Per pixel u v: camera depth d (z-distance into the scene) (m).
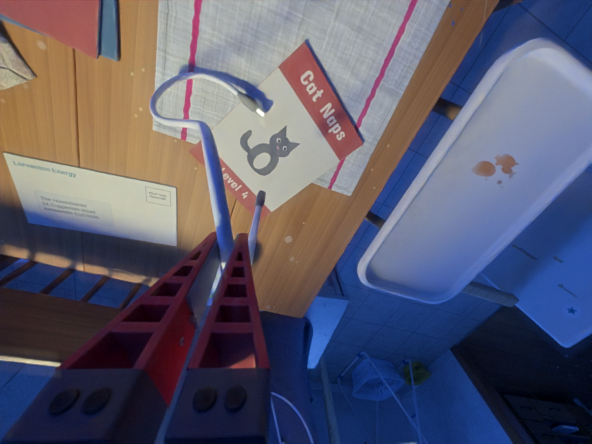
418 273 0.467
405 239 0.421
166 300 0.068
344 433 1.876
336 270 0.795
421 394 2.149
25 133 0.300
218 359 0.068
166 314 0.064
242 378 0.050
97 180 0.335
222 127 0.309
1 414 0.918
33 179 0.328
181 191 0.354
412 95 0.310
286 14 0.258
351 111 0.314
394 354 2.007
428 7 0.264
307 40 0.271
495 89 0.305
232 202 0.370
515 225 0.418
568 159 0.364
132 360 0.066
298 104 0.301
